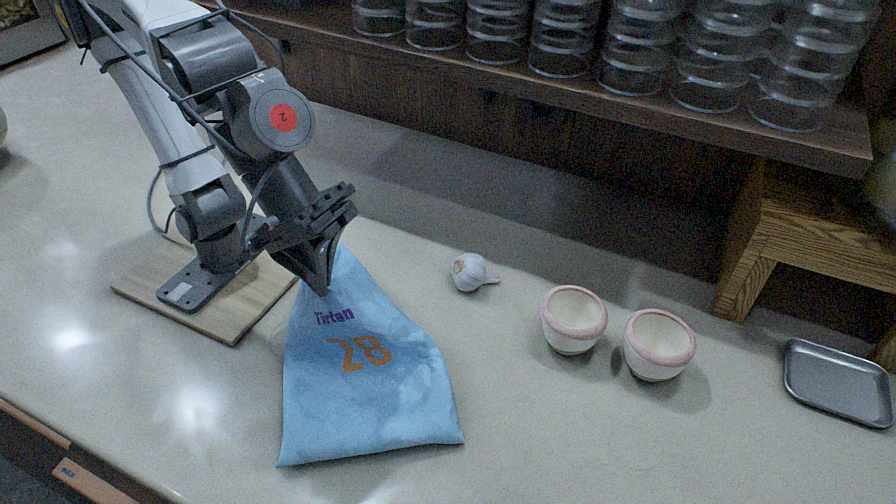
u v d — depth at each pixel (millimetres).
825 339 760
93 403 668
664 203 974
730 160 886
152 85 669
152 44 506
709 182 924
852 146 550
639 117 610
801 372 716
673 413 672
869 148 548
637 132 927
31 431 903
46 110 1166
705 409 677
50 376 694
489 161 1059
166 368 706
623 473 617
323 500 589
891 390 686
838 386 701
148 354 721
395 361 680
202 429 646
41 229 894
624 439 646
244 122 460
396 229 910
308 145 1087
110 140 1087
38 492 1490
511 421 661
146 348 728
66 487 1183
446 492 598
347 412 648
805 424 665
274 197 532
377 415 640
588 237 904
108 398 673
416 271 840
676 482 610
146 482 603
